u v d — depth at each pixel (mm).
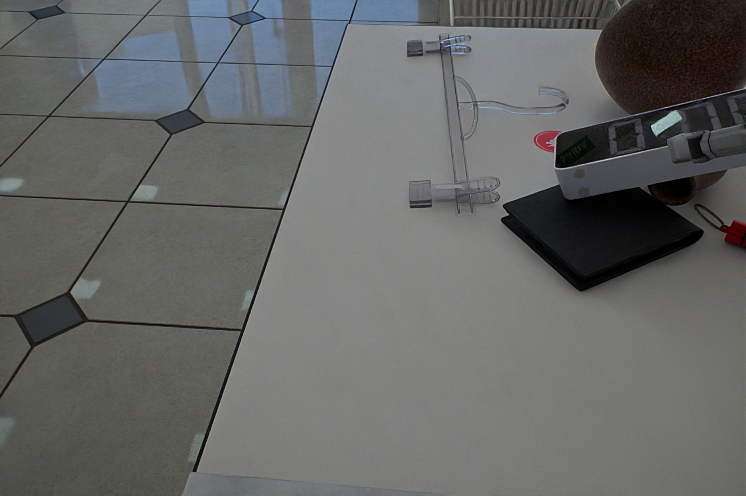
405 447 371
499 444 371
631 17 574
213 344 1286
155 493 1049
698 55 548
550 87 700
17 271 1458
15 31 2489
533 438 374
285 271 484
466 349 425
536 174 576
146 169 1762
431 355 421
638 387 400
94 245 1522
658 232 489
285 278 479
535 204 517
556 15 2196
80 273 1451
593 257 468
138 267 1461
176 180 1720
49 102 2057
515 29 819
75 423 1152
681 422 381
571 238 485
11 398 1195
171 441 1121
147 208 1629
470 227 521
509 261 489
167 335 1306
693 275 475
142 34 2456
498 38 799
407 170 584
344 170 585
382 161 596
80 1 2723
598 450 368
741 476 355
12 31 2489
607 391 398
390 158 599
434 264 488
